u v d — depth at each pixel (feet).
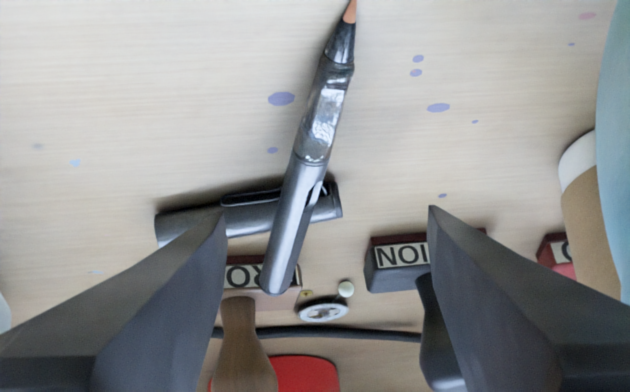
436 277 0.567
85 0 0.646
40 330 0.395
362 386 1.702
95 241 0.993
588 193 0.883
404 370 1.644
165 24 0.682
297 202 0.840
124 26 0.677
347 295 1.191
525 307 0.400
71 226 0.953
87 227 0.960
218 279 0.569
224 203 0.916
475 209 1.062
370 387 1.717
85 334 0.388
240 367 0.987
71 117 0.774
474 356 0.491
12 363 0.363
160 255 0.502
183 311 0.491
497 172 0.984
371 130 0.865
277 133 0.846
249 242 1.053
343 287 1.188
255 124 0.826
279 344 1.406
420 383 1.745
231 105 0.793
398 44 0.748
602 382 0.346
